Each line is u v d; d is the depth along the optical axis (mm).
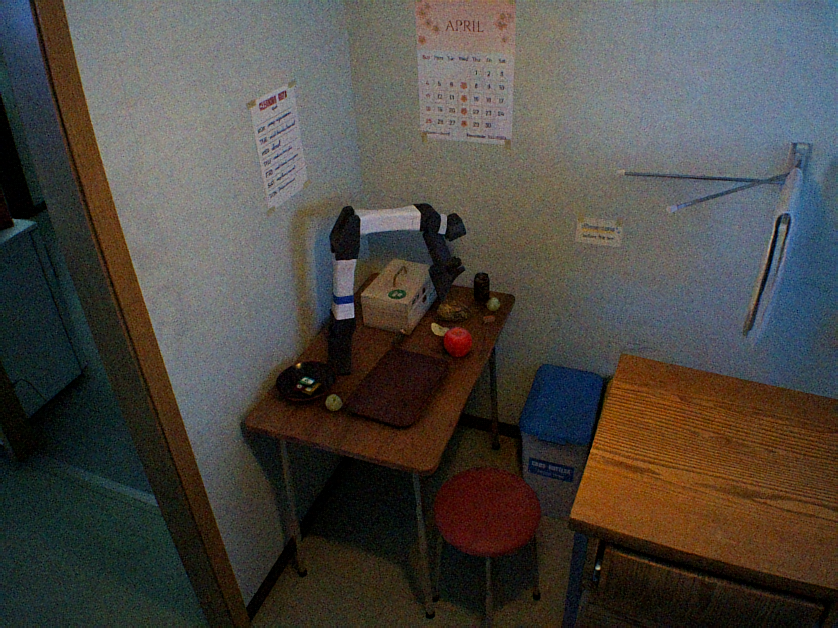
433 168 2160
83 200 1196
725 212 1906
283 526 2152
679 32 1702
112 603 2073
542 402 2198
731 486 1177
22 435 2601
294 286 1968
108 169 1243
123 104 1249
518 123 1982
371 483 2488
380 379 1896
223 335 1678
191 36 1390
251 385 1837
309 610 2059
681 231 1982
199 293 1562
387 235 2366
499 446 2610
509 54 1884
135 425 1525
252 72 1614
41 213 4724
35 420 2832
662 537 1093
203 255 1553
